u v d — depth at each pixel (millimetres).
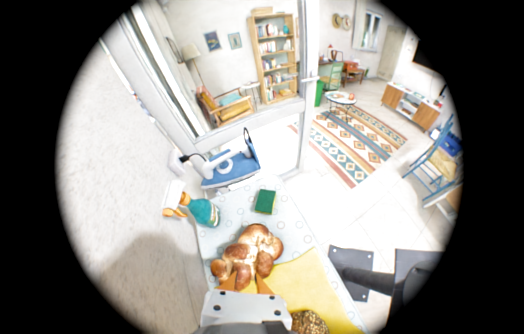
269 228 357
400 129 1542
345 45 2236
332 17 1629
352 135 1646
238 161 463
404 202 916
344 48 2299
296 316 185
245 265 253
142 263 170
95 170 148
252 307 71
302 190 1297
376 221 916
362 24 1671
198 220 314
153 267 189
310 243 308
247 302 78
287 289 245
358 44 2091
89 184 128
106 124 194
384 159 1286
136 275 142
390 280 305
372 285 393
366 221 947
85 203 110
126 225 180
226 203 435
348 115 1965
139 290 128
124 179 220
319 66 2430
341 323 157
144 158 319
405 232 751
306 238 319
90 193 125
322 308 195
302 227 341
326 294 216
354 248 841
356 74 2773
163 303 151
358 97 2367
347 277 659
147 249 202
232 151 418
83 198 109
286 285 251
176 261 265
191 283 262
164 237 273
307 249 300
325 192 1229
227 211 415
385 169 1206
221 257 323
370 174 1219
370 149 1428
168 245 271
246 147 436
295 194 1286
